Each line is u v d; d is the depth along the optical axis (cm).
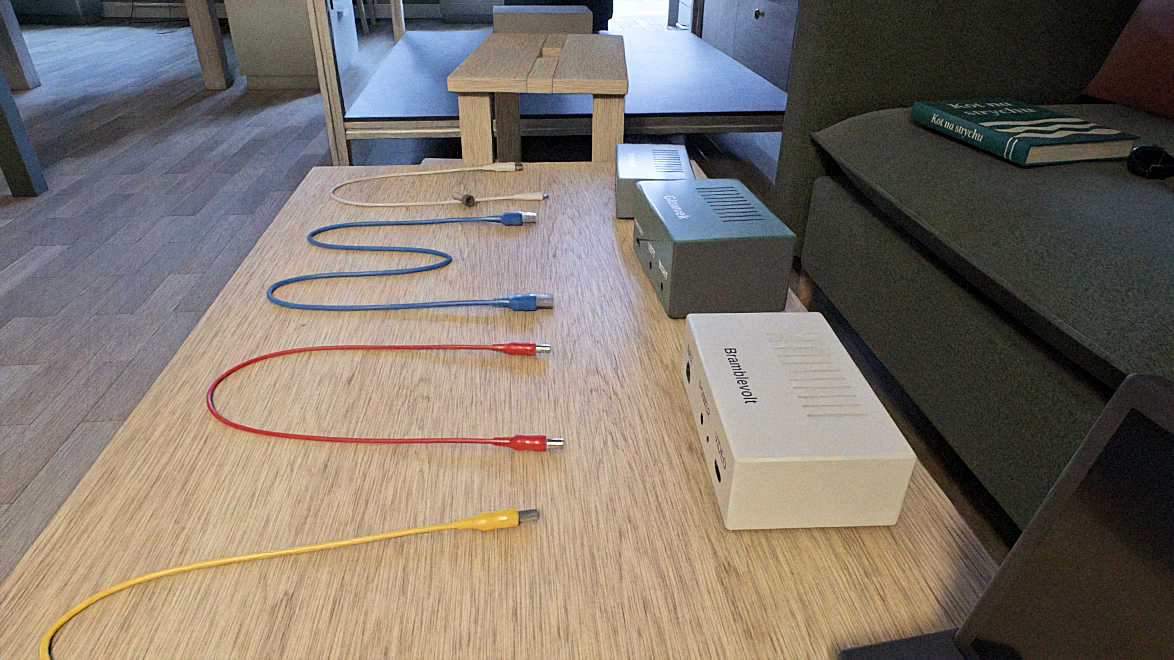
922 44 114.2
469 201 73.2
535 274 60.3
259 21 297.7
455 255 63.4
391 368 47.8
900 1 110.7
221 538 34.7
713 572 33.3
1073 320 63.5
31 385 118.8
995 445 77.8
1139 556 19.9
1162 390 19.9
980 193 80.1
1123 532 20.4
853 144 105.7
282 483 38.1
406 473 38.9
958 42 114.6
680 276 51.8
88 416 111.8
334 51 173.8
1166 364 56.0
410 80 218.0
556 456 40.3
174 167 218.2
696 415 42.0
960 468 103.8
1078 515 21.6
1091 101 121.7
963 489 100.0
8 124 185.0
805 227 128.5
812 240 124.3
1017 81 118.7
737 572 33.4
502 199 75.7
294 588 32.2
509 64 108.6
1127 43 106.0
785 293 53.9
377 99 196.0
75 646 29.6
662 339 51.4
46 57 366.8
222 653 29.4
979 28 113.9
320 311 54.4
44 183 197.6
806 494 34.2
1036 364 72.2
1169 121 101.1
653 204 56.6
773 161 230.4
